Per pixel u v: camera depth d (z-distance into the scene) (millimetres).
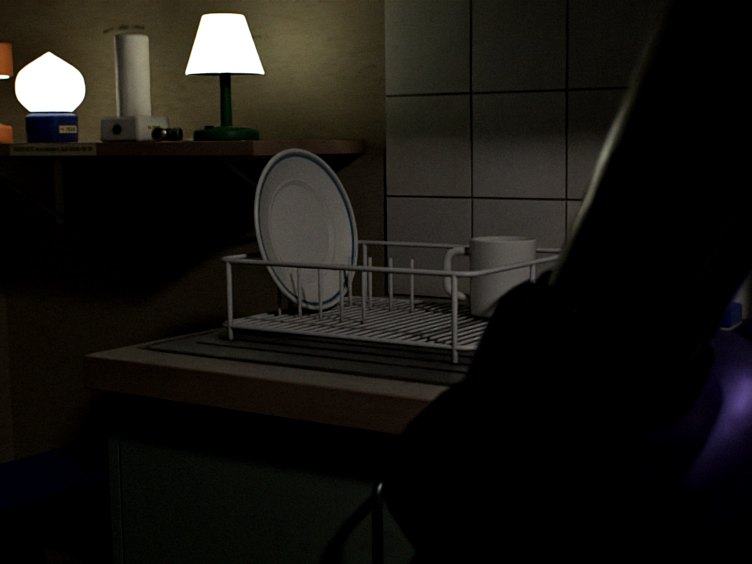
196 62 1789
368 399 1164
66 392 2344
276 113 1980
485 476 531
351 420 1178
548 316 507
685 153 429
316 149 1783
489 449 525
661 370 490
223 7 2017
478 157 1770
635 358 485
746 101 410
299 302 1506
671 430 504
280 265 1400
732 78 408
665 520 547
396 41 1827
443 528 564
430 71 1799
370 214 1898
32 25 2281
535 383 490
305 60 1935
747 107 411
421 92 1812
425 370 1262
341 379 1226
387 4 1828
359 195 1906
